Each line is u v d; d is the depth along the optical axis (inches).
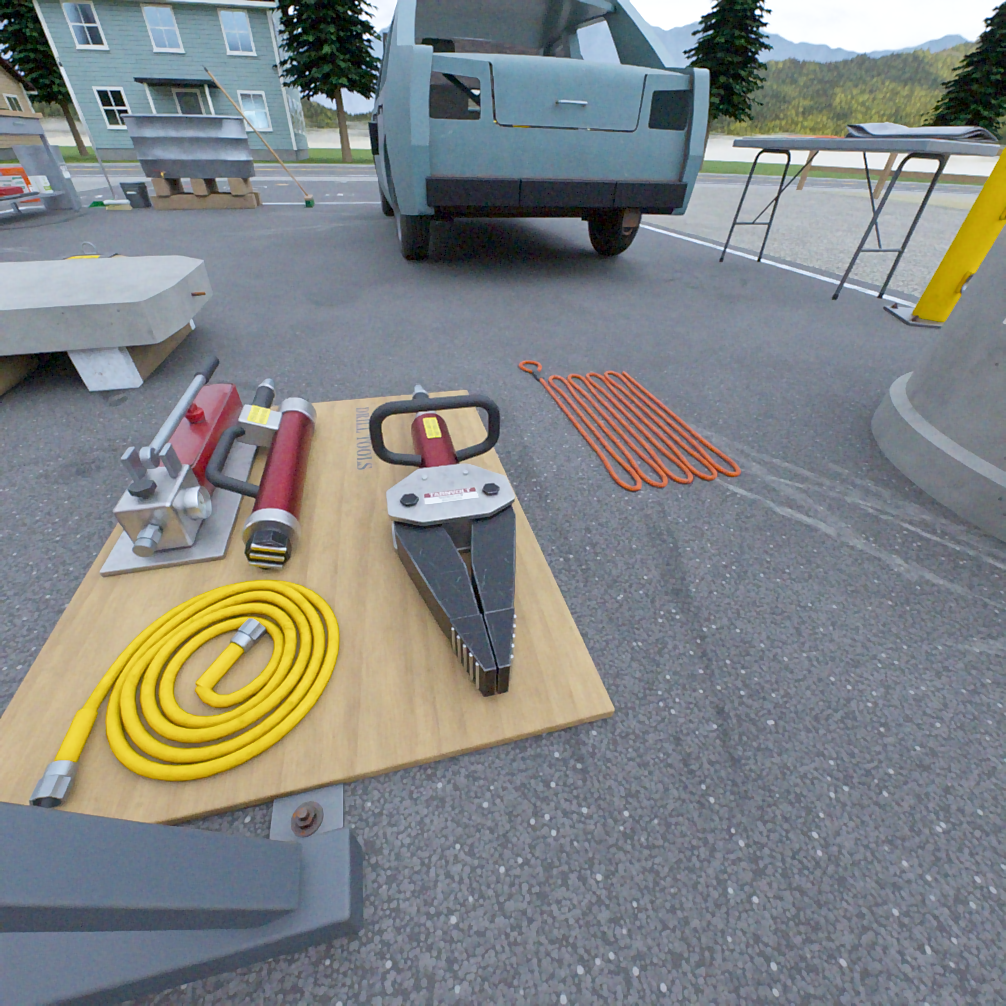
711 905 17.94
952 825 20.22
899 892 18.30
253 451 41.42
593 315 82.48
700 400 55.16
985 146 77.86
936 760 22.49
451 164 84.28
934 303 83.62
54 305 46.37
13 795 19.60
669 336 74.19
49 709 22.69
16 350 47.63
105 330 48.79
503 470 40.80
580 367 62.50
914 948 16.94
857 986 16.12
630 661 26.67
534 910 17.73
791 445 47.14
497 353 65.93
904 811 20.67
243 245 131.27
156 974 14.04
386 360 62.79
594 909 17.79
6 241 132.84
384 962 16.44
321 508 35.94
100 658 25.05
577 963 16.55
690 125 90.19
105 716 22.52
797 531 36.29
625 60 106.52
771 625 28.93
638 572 32.33
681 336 74.38
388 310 81.82
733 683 25.68
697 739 23.16
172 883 12.09
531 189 86.65
